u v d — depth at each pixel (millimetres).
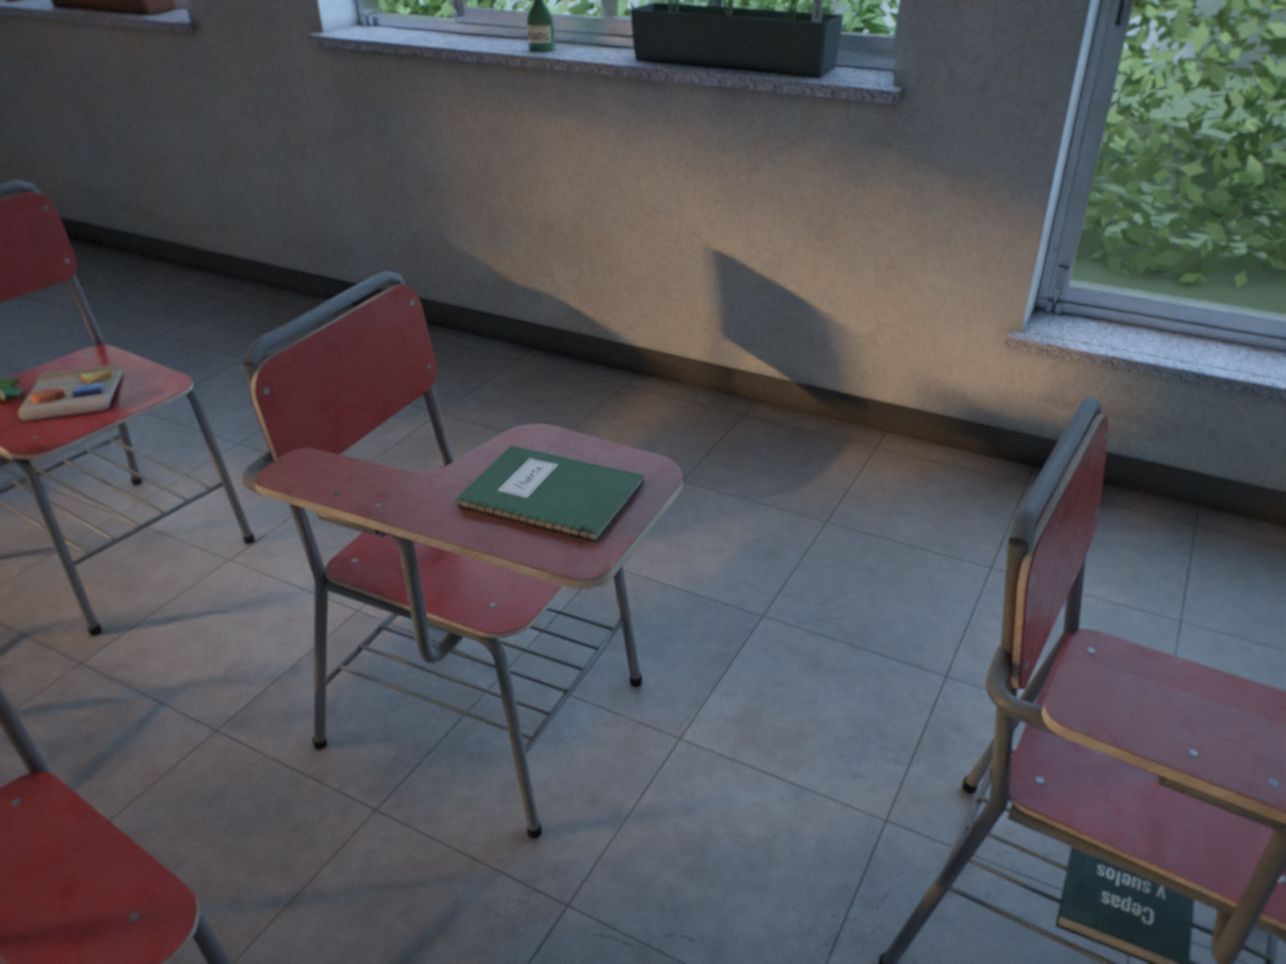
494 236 3201
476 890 1650
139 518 2555
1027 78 2251
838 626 2175
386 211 3370
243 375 3213
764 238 2752
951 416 2744
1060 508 1161
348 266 3586
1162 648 2103
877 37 2555
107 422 2078
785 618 2199
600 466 1416
